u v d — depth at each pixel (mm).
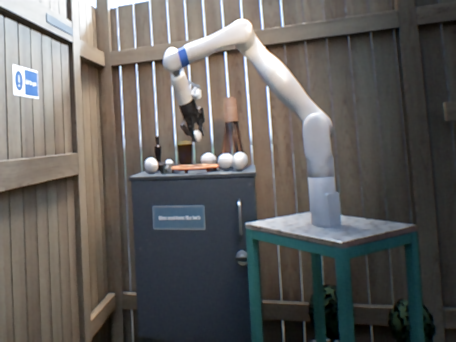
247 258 1695
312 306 1926
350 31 2124
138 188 2057
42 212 1716
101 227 2517
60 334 1786
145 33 2601
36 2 1743
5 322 1415
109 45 2645
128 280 2553
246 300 1835
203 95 2444
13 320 1465
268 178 2280
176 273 1962
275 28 2270
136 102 2599
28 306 1561
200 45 1853
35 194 1679
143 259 2027
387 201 2051
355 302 2079
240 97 2362
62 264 1853
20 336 1495
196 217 1941
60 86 1965
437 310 1906
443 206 1955
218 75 2417
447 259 1935
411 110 1999
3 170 1428
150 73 2575
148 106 2568
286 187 2242
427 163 1960
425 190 1956
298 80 2249
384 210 2054
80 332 1985
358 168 2112
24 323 1526
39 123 1746
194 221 1944
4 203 1464
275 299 2228
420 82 1990
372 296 2051
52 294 1745
